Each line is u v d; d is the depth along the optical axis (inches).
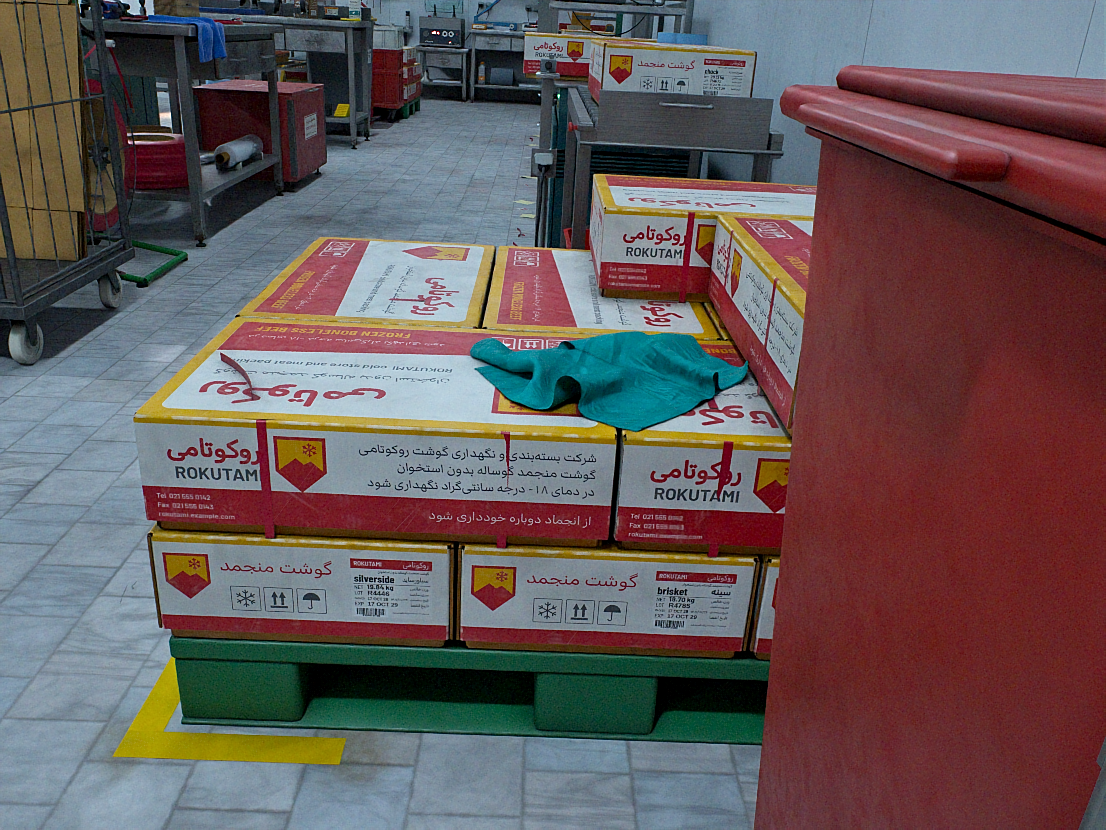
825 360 24.67
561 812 46.74
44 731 50.01
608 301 65.57
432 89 463.76
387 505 45.37
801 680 27.07
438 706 52.34
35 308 95.76
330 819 45.57
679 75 92.46
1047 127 14.54
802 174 109.67
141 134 158.14
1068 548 13.21
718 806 47.64
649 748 51.23
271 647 48.97
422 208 191.97
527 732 51.49
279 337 54.65
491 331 57.87
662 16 197.52
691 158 132.02
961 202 16.58
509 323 59.57
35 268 106.36
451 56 432.61
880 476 20.63
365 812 46.09
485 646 49.25
